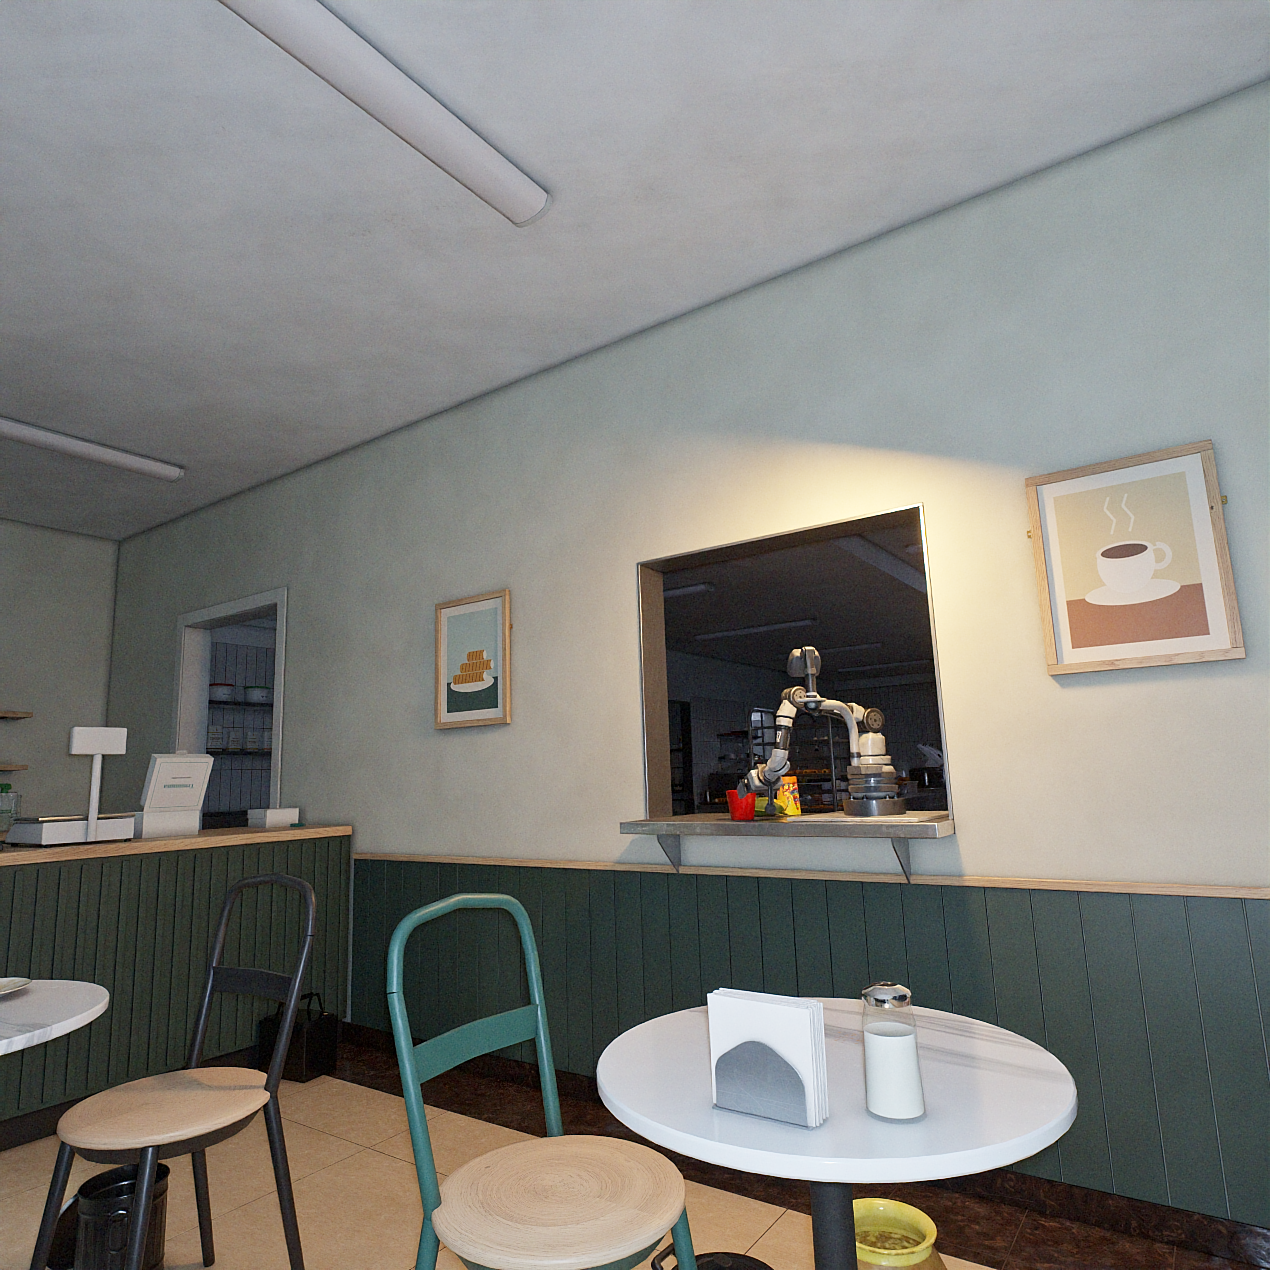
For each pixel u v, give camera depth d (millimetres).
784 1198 2153
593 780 3005
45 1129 2700
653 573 3066
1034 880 2130
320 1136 2633
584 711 3066
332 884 3625
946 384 2431
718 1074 944
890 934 2326
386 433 3952
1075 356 2237
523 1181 1333
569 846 3032
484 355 3259
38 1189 2342
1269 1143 1811
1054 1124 877
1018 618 2242
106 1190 1971
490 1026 1486
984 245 2415
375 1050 3469
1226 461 2013
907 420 2486
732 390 2858
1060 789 2136
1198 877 1949
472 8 1795
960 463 2381
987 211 2421
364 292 2816
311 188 2319
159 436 3899
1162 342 2122
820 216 2508
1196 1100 1892
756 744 5904
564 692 3132
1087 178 2273
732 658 12112
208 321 2958
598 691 3040
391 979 1344
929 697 14638
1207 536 2008
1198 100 2115
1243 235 2048
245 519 4609
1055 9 1845
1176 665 2023
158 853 3062
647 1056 1124
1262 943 1857
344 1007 3607
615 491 3105
